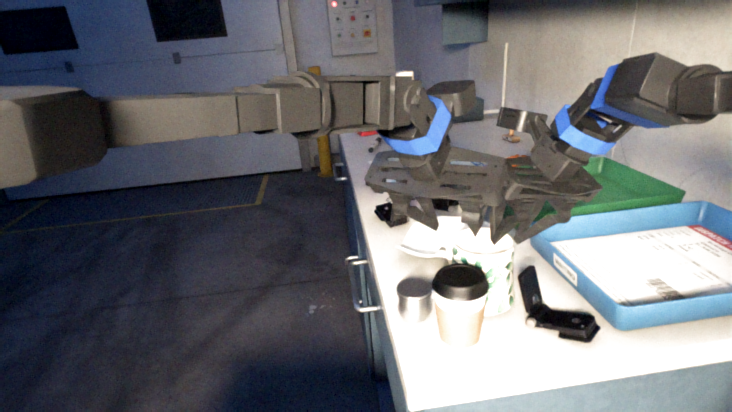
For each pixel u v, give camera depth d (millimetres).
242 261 2651
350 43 3798
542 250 707
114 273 2635
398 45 3761
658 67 330
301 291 2298
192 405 1641
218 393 1686
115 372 1838
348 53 3830
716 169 824
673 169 926
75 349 1999
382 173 467
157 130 199
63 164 155
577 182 504
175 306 2259
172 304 2278
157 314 2205
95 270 2688
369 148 1385
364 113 330
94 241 3089
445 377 497
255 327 2047
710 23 800
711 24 798
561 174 479
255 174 4202
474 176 429
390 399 1452
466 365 512
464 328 497
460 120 1675
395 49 3922
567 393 532
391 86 322
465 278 496
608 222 764
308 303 2193
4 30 3464
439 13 2463
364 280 1376
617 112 391
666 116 351
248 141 4063
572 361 505
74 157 160
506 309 583
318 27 3833
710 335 527
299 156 4182
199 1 3550
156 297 2352
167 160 4041
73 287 2518
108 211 3617
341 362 1791
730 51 768
